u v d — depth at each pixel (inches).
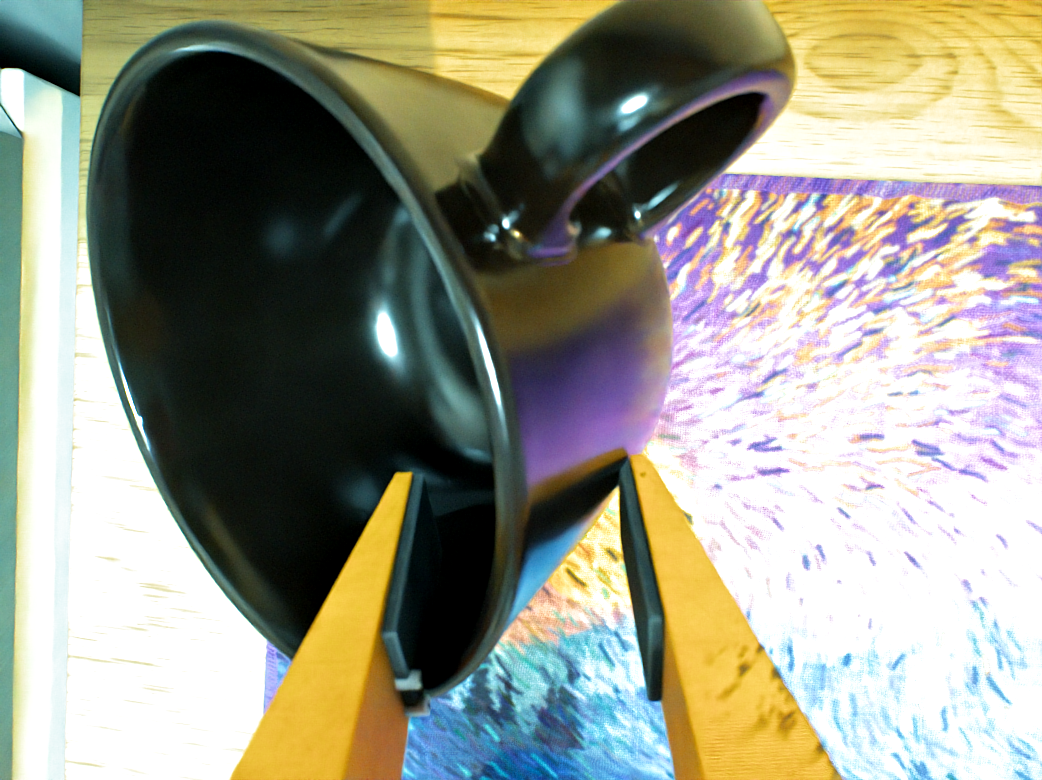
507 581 3.20
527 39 8.85
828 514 8.66
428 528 4.47
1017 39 8.04
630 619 9.11
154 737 10.31
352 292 6.74
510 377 2.90
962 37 8.12
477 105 3.83
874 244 8.37
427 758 9.66
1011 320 8.21
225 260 5.76
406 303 6.84
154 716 10.29
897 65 8.24
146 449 5.65
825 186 8.41
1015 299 8.18
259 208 5.65
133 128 4.38
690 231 8.68
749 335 8.65
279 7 9.30
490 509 6.12
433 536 4.61
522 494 3.02
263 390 6.28
